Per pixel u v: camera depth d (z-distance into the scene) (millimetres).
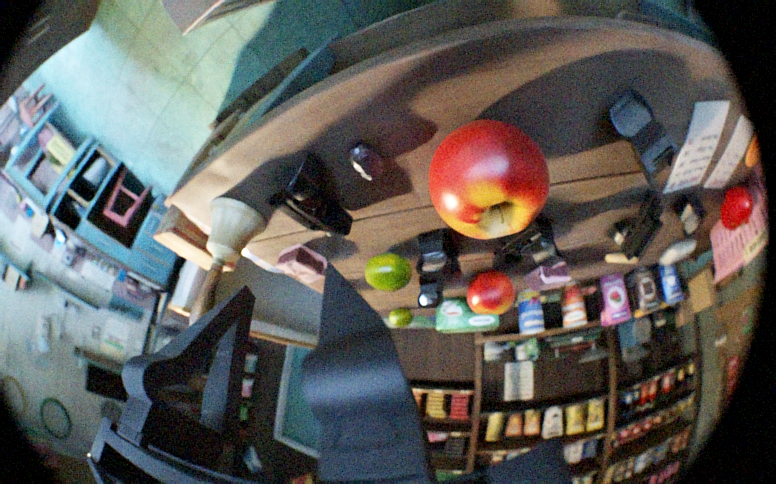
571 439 706
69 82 447
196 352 68
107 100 708
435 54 101
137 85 697
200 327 78
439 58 102
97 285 1155
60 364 557
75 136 864
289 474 1483
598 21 53
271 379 2216
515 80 102
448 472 935
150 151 1142
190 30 113
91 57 415
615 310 280
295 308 1772
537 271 297
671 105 53
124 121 883
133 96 748
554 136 126
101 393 797
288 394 2109
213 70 728
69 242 881
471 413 1301
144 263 1331
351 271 391
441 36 104
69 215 935
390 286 284
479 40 88
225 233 236
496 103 119
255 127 164
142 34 468
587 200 170
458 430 1120
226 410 69
